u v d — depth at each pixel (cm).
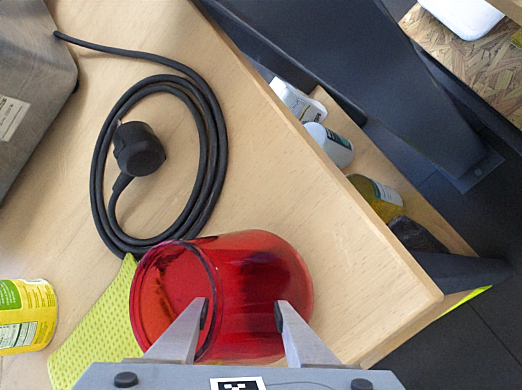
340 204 28.3
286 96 86.7
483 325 101.6
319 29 43.6
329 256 28.2
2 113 44.2
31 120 46.5
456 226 107.9
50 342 45.2
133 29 44.1
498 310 100.3
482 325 101.8
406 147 117.8
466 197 107.5
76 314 43.2
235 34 78.0
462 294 77.9
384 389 11.9
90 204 44.3
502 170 103.7
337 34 45.5
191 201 35.2
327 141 83.1
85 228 44.3
